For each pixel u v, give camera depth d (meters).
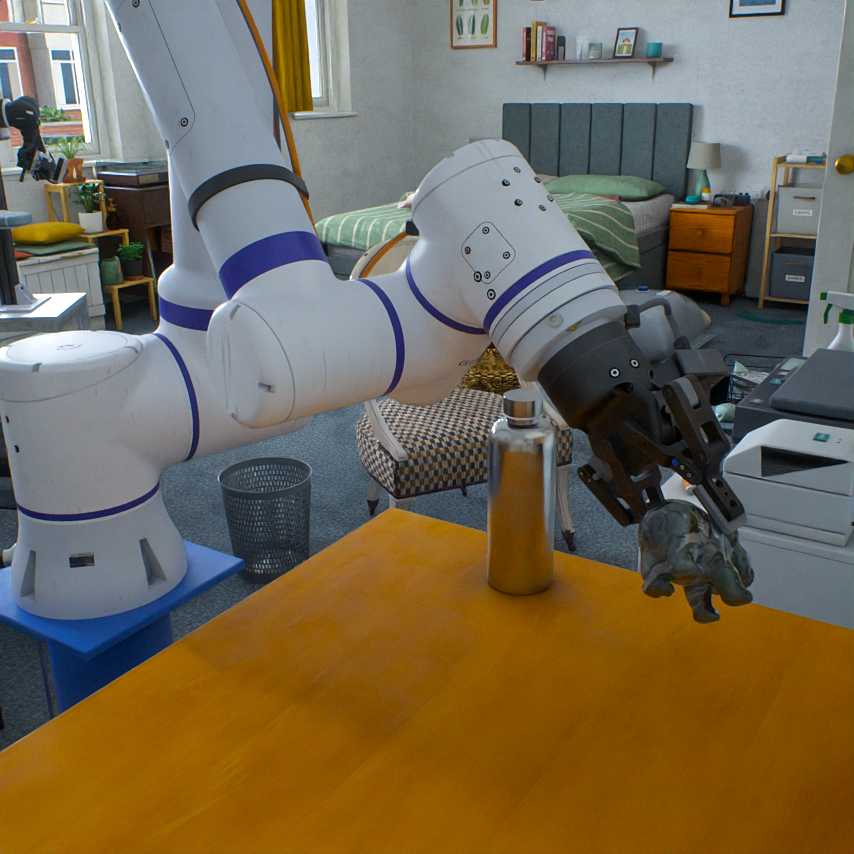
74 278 4.995
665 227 5.669
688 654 0.924
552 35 5.908
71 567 1.046
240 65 0.790
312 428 3.692
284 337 0.694
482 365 3.420
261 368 0.688
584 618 0.988
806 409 1.675
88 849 0.700
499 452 0.987
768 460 1.370
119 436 1.032
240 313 0.697
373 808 0.735
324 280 0.743
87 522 1.040
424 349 0.774
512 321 0.691
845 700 0.852
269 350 0.686
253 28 0.830
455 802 0.740
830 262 2.800
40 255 4.861
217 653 0.938
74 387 0.990
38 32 5.221
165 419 1.062
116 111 5.577
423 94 6.589
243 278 0.734
